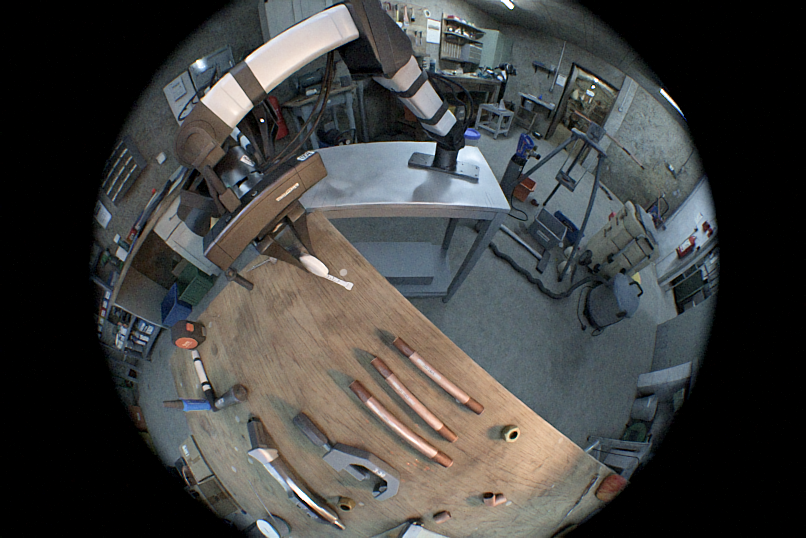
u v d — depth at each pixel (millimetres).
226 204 92
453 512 98
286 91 967
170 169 548
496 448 159
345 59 154
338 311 264
